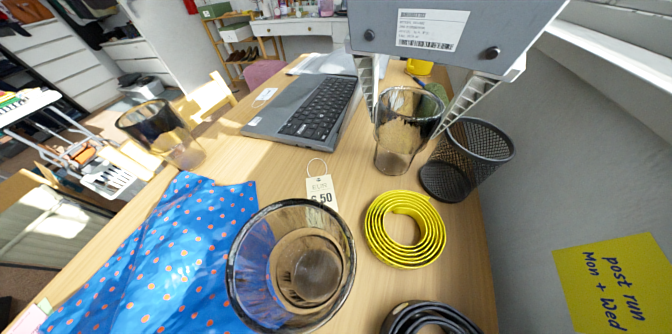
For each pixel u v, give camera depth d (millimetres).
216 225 215
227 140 341
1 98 648
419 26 72
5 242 615
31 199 697
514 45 62
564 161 159
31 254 593
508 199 229
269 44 1865
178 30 1493
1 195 805
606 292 104
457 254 193
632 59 116
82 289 173
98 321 149
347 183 263
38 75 1611
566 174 155
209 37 1690
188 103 428
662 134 80
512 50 64
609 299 101
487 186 284
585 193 134
